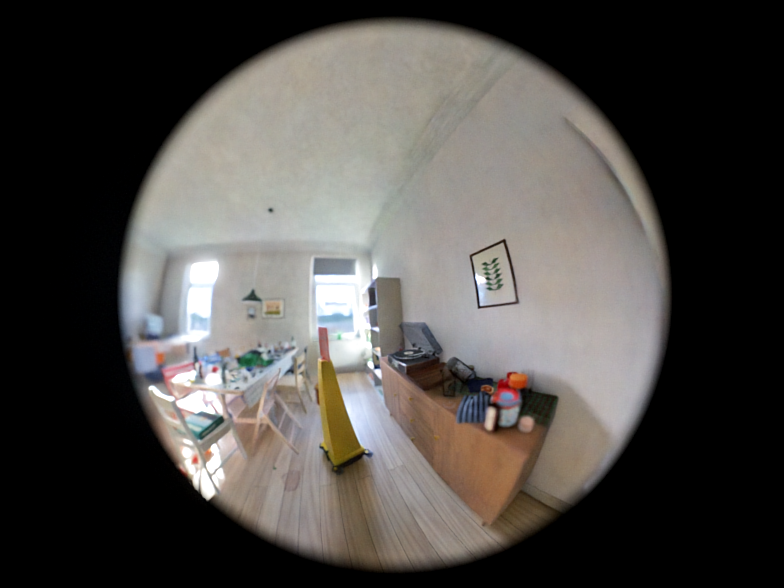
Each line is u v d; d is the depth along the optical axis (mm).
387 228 2601
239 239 2163
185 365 509
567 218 336
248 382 785
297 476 472
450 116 725
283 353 1838
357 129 918
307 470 560
